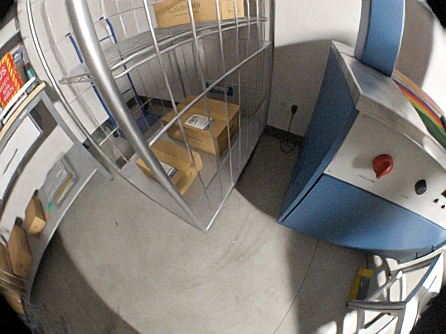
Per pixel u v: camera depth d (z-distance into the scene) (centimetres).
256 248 73.0
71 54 80.2
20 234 44.0
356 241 46.5
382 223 30.6
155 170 26.2
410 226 22.0
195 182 82.4
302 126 98.6
